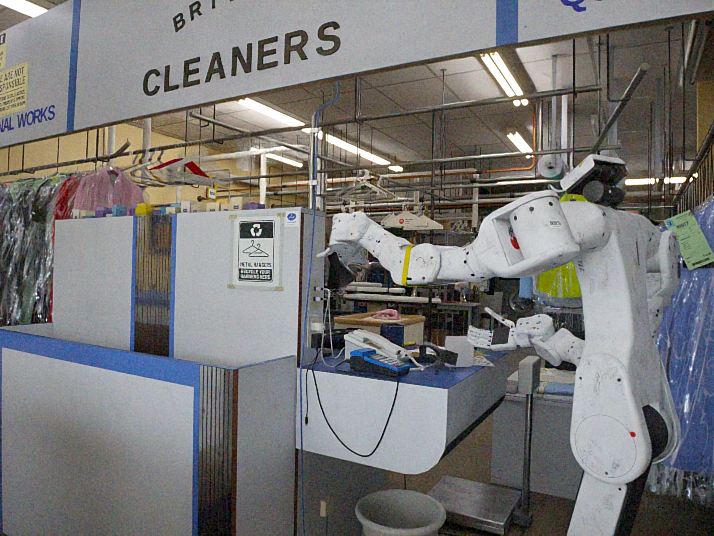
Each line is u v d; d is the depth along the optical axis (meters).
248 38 2.063
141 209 2.217
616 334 1.047
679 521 2.394
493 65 3.826
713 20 3.132
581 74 4.129
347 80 4.445
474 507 2.378
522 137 5.972
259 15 2.037
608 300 1.062
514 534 2.280
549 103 4.832
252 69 2.049
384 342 1.827
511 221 1.020
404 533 1.791
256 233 1.829
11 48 3.019
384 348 1.832
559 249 0.938
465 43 1.612
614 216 1.038
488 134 6.061
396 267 1.215
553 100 3.795
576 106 4.932
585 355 1.070
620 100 1.810
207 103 2.204
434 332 7.347
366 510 2.039
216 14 2.156
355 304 7.511
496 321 9.677
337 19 1.852
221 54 2.136
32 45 2.896
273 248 1.790
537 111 5.129
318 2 1.895
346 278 2.092
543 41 1.524
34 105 2.864
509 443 2.812
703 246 1.482
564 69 4.042
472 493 2.533
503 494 2.525
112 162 4.563
